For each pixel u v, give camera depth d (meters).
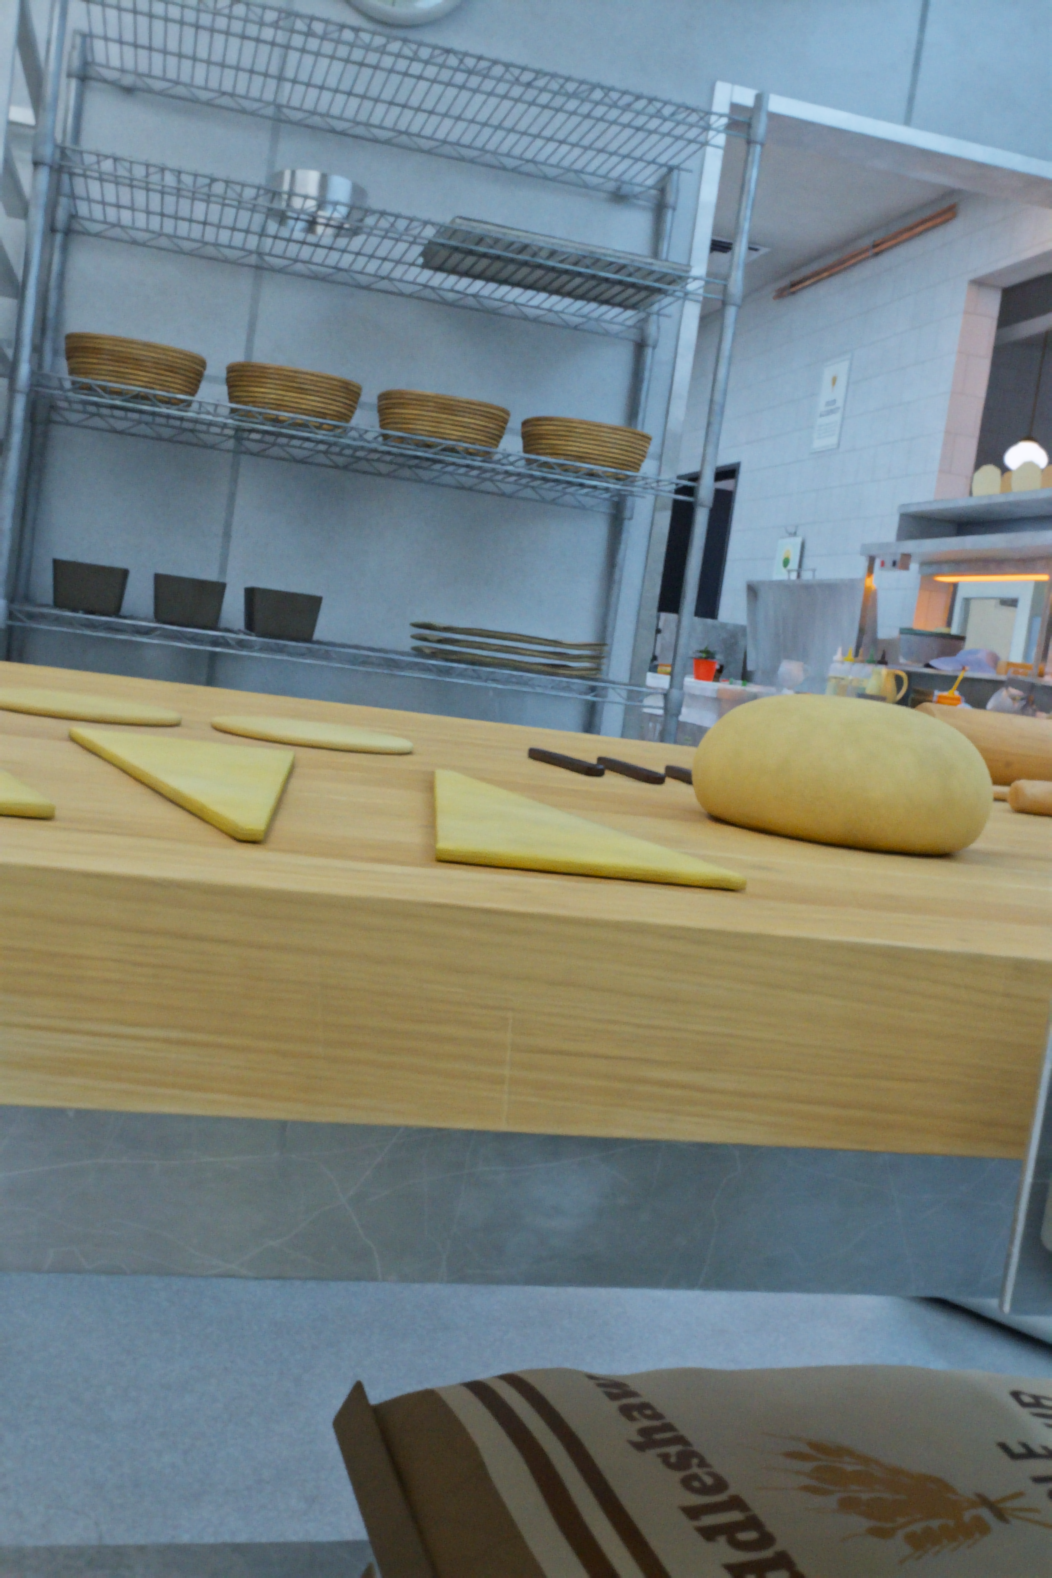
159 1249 0.395
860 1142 0.386
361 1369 1.984
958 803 0.586
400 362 2.843
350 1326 2.101
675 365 2.963
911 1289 0.451
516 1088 0.362
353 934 0.348
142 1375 1.892
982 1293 0.457
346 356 2.818
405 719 1.043
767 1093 0.379
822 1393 0.993
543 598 2.963
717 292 8.284
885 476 6.426
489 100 2.824
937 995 0.387
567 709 3.002
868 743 0.582
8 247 2.658
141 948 0.337
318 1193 0.403
